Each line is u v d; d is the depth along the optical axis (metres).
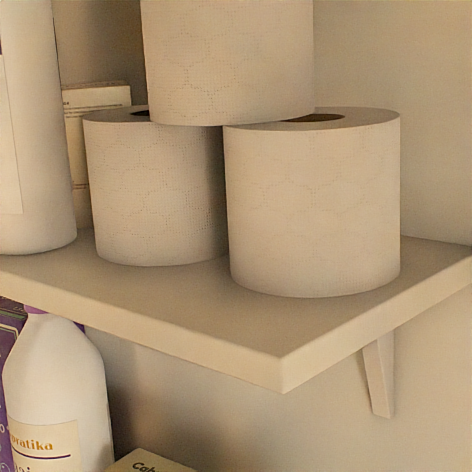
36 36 0.548
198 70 0.465
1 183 0.562
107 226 0.545
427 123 0.545
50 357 0.633
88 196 0.640
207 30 0.457
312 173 0.441
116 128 0.517
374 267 0.466
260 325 0.425
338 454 0.675
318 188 0.443
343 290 0.461
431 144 0.546
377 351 0.594
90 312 0.484
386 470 0.643
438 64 0.529
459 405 0.581
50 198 0.575
